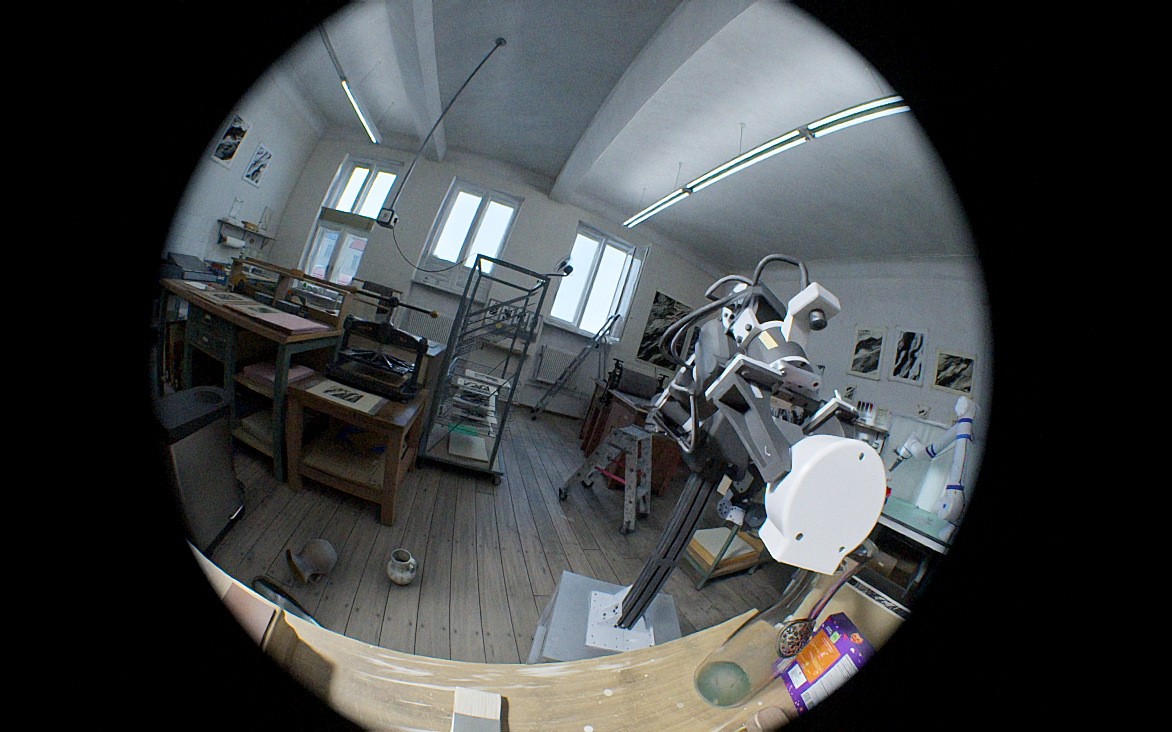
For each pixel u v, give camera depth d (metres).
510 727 0.117
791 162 2.028
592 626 0.643
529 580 1.288
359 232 3.798
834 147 1.478
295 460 1.068
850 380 2.824
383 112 2.768
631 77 1.632
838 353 3.093
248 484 0.849
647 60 1.394
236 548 0.484
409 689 0.125
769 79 1.226
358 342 1.791
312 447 1.251
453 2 1.009
